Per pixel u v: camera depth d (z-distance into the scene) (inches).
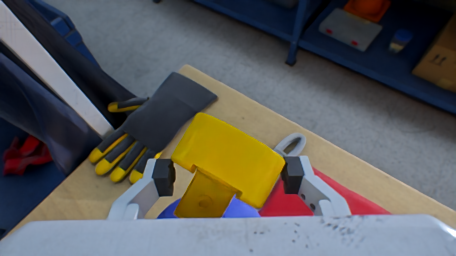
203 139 5.44
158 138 16.48
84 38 70.35
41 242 4.18
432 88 46.82
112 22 73.08
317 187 5.30
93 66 16.38
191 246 4.08
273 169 5.52
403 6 58.18
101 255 4.00
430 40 52.64
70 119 16.78
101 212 15.19
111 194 15.69
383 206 14.52
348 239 4.12
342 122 53.32
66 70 17.79
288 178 5.66
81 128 17.79
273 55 63.52
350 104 55.39
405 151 49.49
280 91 58.02
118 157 16.26
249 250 4.02
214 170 5.24
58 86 12.93
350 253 3.96
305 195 5.77
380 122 52.87
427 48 50.24
